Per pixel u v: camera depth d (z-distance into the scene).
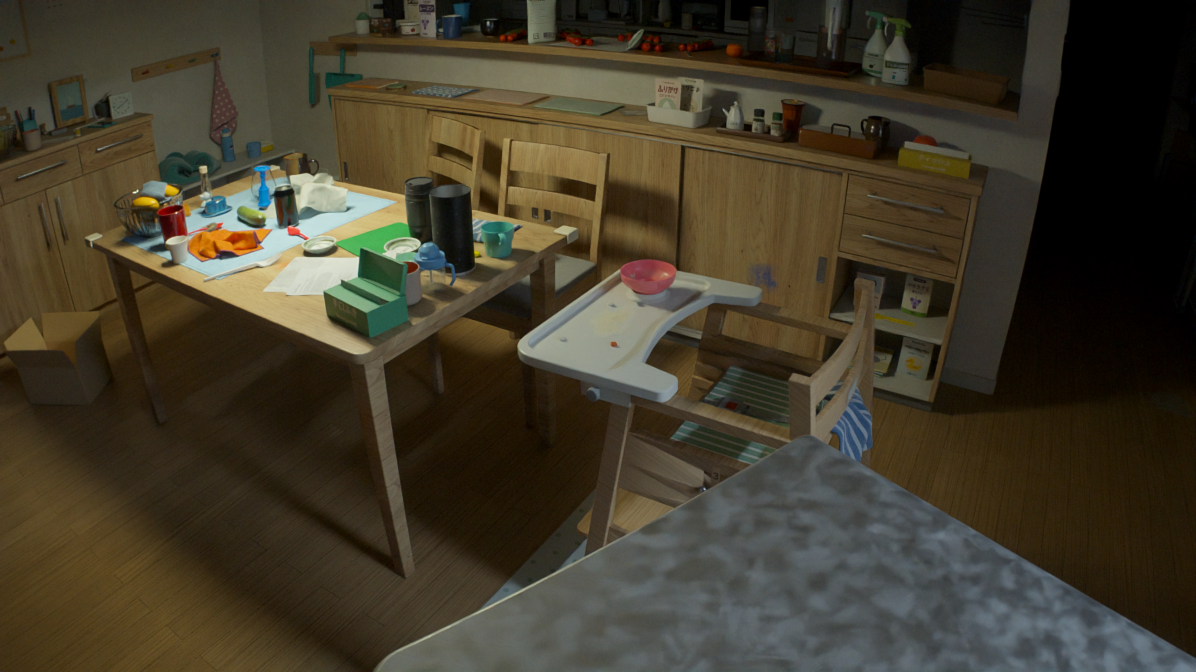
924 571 0.646
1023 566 0.642
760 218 2.627
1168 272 3.806
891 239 2.395
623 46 2.792
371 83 3.388
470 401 2.626
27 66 2.754
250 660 1.586
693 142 2.614
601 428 2.503
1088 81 6.015
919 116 2.449
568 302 2.518
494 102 2.997
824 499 0.742
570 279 2.490
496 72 3.237
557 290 2.424
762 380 1.711
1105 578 1.809
